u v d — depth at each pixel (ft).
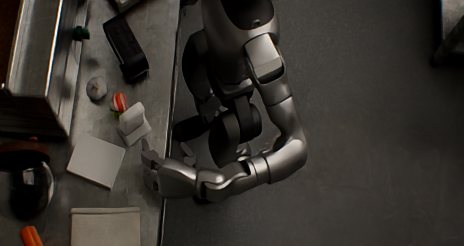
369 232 7.778
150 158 4.482
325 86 8.265
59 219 4.784
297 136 4.537
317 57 8.369
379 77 8.314
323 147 8.051
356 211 7.844
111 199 4.831
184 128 7.982
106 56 5.132
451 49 7.826
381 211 7.848
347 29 8.486
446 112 8.207
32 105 4.242
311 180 7.938
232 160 6.376
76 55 4.883
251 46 4.388
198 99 7.445
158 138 4.961
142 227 4.781
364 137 8.095
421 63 8.382
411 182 7.951
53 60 4.179
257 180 4.476
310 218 7.814
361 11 8.563
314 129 8.111
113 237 4.688
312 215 7.824
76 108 5.014
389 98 8.240
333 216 7.824
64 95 4.593
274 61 4.359
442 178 7.970
